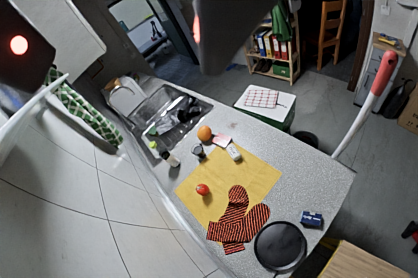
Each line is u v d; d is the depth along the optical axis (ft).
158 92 4.619
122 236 0.834
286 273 1.087
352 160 3.455
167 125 3.296
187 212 2.000
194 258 1.232
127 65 6.886
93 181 1.082
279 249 1.259
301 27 6.398
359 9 8.344
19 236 0.240
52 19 1.181
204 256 1.397
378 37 2.274
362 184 2.934
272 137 2.190
